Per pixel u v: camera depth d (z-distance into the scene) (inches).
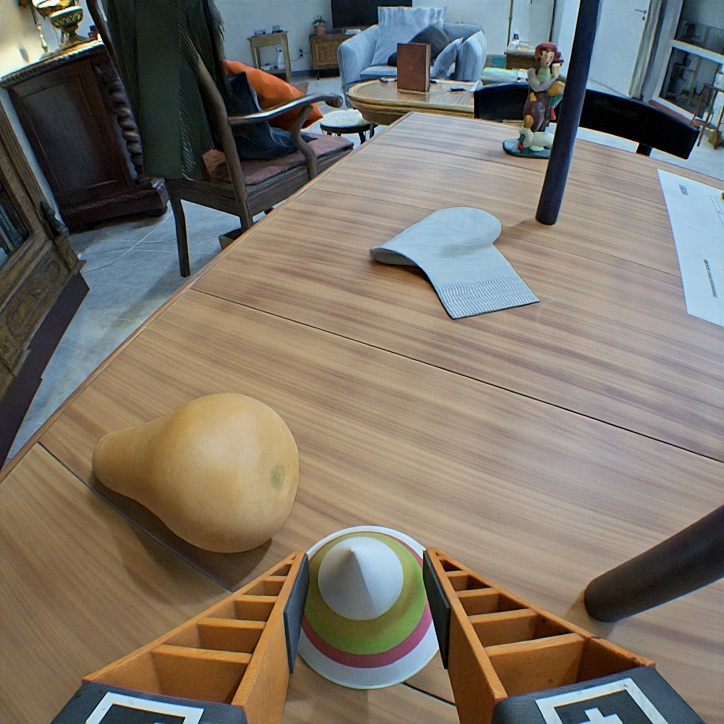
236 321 11.15
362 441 8.45
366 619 4.24
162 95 32.42
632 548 6.43
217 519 5.40
